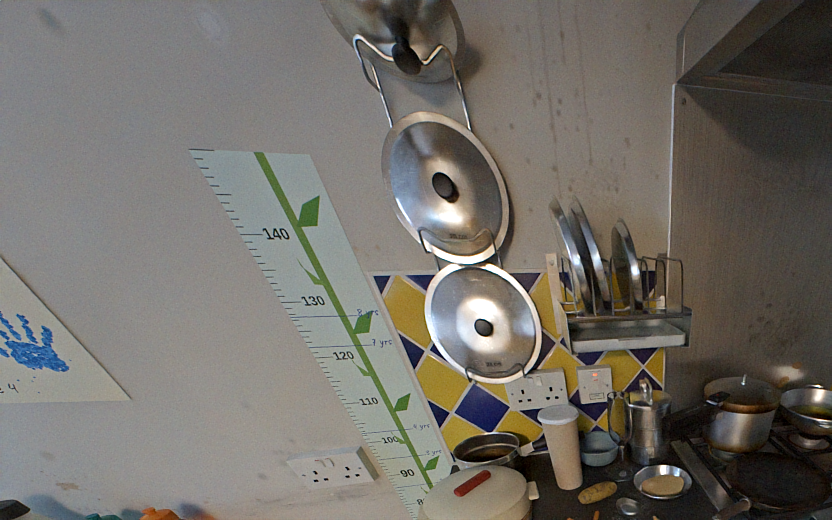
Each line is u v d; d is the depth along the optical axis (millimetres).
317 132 535
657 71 594
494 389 838
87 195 513
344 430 809
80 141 484
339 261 630
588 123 610
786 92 637
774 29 450
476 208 600
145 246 558
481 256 646
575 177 649
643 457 912
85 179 504
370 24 436
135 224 542
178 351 646
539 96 575
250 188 551
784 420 1082
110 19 437
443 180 556
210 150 518
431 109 552
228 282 609
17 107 456
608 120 614
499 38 528
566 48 552
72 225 526
